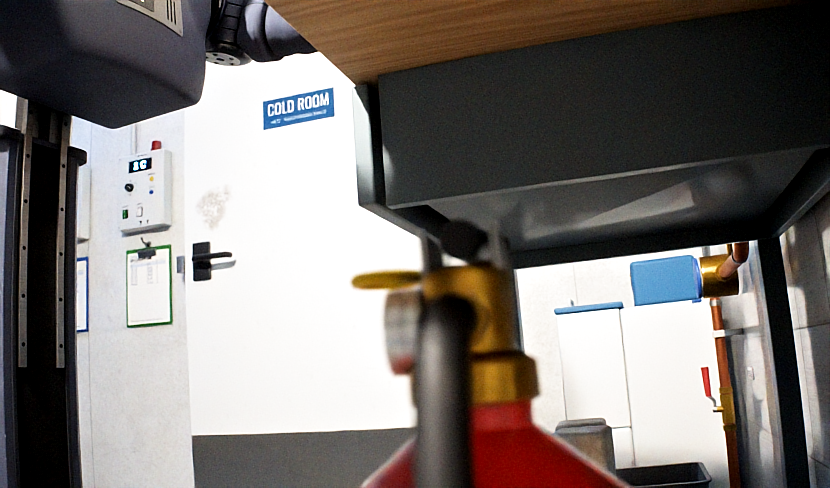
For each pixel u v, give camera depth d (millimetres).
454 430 176
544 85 646
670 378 1854
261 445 2569
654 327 1888
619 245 1108
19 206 854
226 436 2613
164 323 2850
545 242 1076
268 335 2635
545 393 2405
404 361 247
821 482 972
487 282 246
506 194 765
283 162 2738
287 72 2802
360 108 698
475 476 214
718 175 752
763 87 591
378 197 688
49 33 751
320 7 557
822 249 869
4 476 770
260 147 2777
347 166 2660
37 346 848
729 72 601
